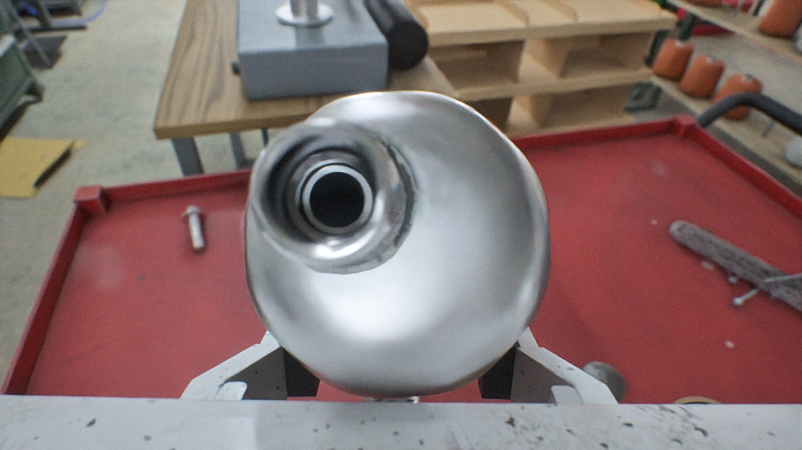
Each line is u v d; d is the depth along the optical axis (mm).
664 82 2150
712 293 428
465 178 88
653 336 389
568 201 523
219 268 426
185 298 399
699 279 441
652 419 83
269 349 117
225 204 495
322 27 756
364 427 80
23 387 327
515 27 1376
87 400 87
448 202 88
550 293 420
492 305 88
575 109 1826
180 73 795
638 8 1574
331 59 715
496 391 125
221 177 503
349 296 87
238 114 697
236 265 430
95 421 81
